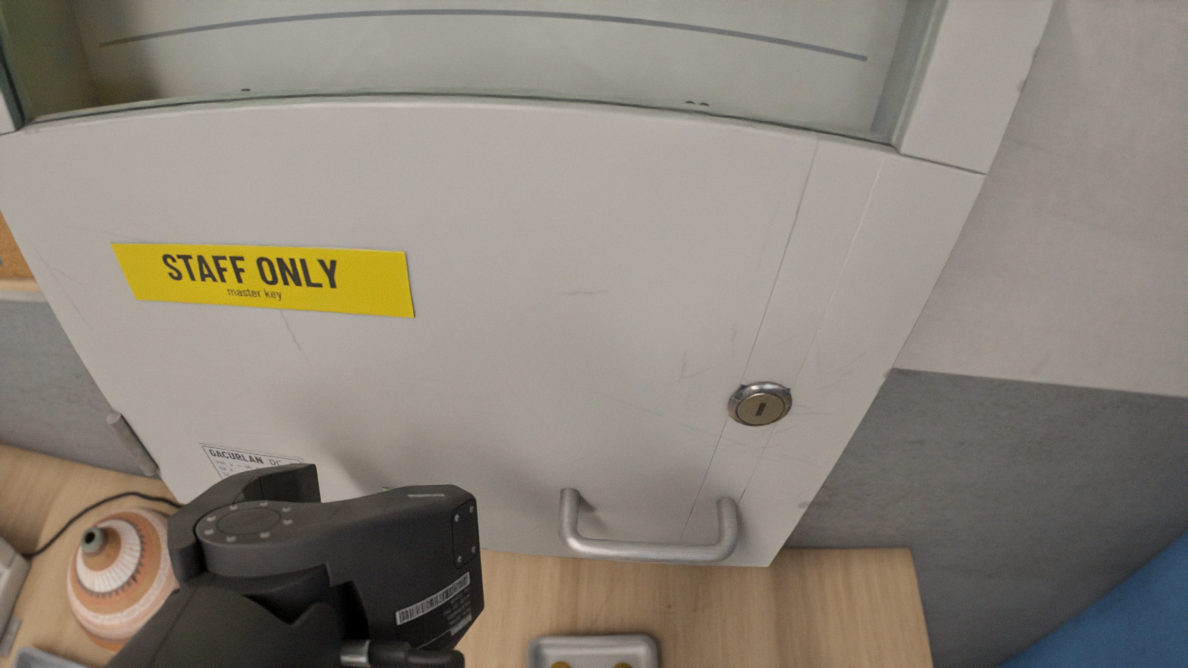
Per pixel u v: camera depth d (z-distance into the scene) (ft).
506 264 0.807
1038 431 1.902
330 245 0.795
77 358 1.907
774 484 1.140
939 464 2.057
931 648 3.638
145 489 2.446
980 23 0.521
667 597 2.345
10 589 1.925
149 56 0.855
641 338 0.889
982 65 0.554
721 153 0.675
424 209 0.750
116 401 1.093
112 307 0.896
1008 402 1.798
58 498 2.338
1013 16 0.506
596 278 0.816
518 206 0.743
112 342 0.961
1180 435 1.896
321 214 0.759
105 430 2.246
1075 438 1.926
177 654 0.470
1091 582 2.967
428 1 0.819
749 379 0.938
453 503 0.855
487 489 1.199
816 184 0.692
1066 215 1.281
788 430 1.022
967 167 0.648
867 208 0.708
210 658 0.487
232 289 0.854
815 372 0.918
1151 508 2.329
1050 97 1.073
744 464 1.098
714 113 0.669
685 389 0.961
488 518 1.282
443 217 0.758
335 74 0.903
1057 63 1.013
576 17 0.834
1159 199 1.190
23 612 1.938
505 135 0.675
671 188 0.713
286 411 1.065
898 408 1.844
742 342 0.883
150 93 0.907
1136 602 2.859
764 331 0.866
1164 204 1.197
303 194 0.737
